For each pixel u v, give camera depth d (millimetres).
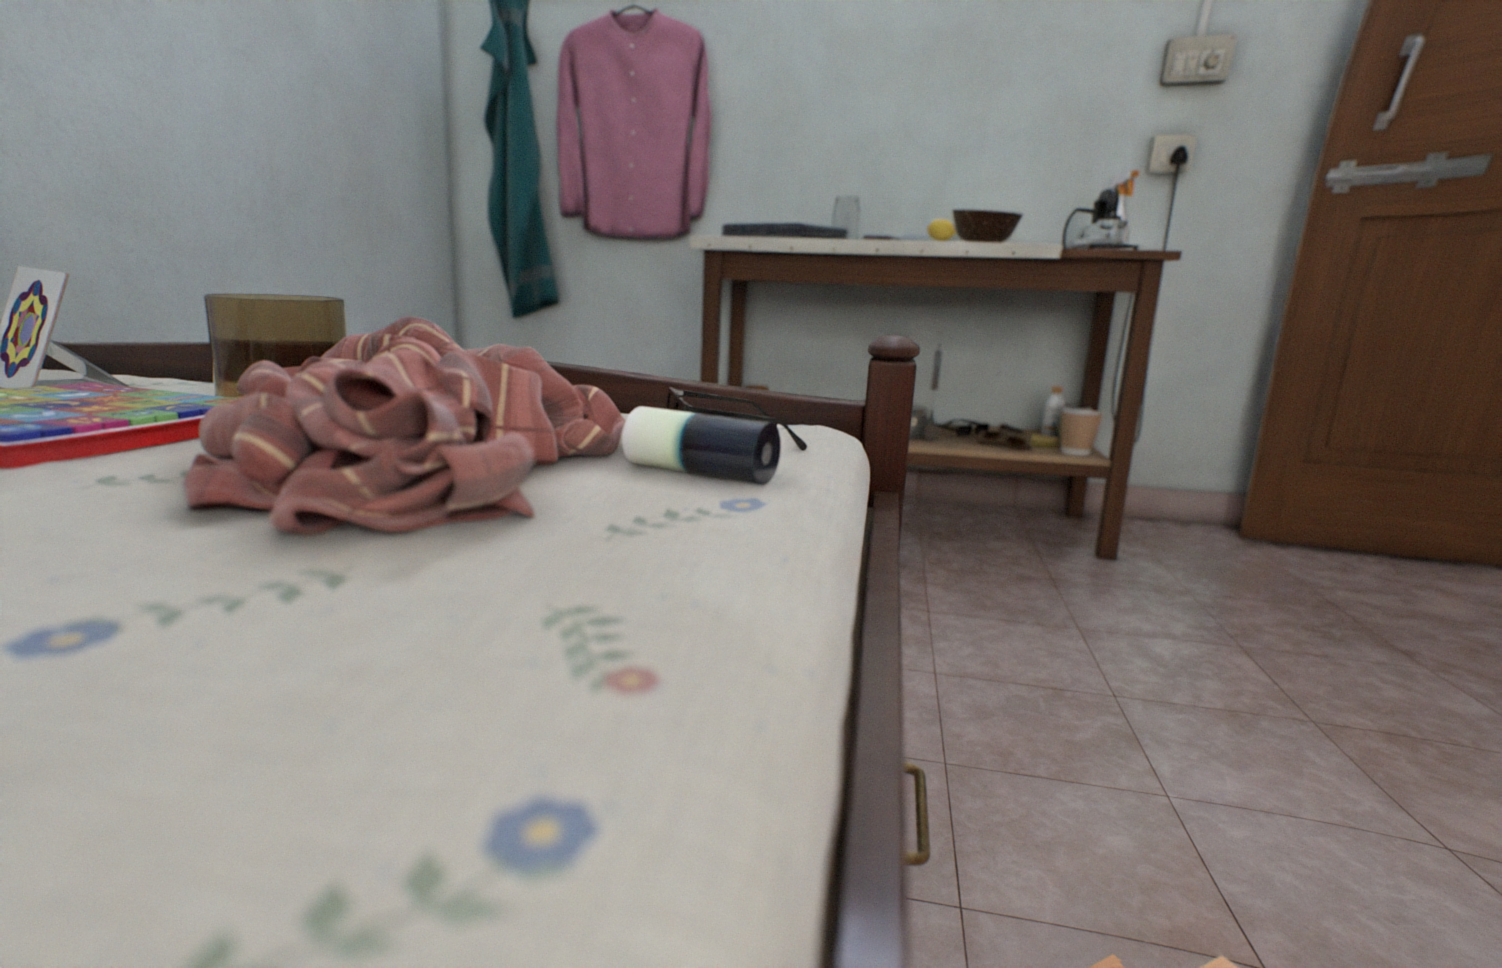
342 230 2370
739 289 2729
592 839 309
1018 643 1736
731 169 2727
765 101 2664
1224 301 2552
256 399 680
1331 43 2378
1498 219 2231
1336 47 2378
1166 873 1082
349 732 371
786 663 456
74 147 1638
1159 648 1745
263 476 651
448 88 2840
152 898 278
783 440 988
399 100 2589
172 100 1823
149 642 445
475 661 434
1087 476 2264
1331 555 2414
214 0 1920
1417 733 1472
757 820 335
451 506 596
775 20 2608
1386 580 2227
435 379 738
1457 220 2247
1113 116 2498
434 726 377
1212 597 2046
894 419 1139
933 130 2593
